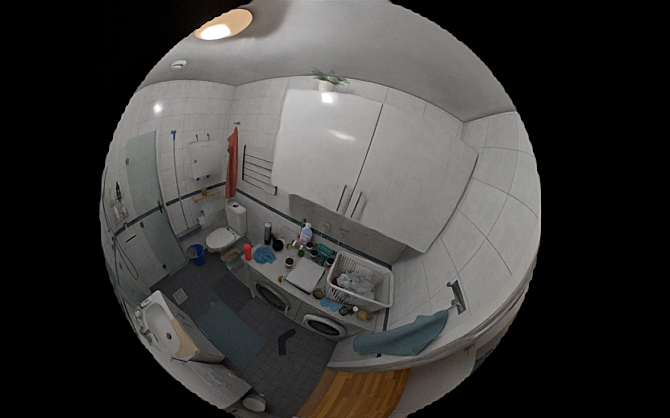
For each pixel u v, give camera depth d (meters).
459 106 0.393
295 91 0.663
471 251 0.343
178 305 0.896
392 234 0.775
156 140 0.587
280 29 0.238
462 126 0.539
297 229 1.525
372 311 0.851
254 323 1.214
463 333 0.164
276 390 0.555
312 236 1.475
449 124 0.593
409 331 0.389
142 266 0.671
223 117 1.270
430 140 0.502
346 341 1.056
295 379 0.738
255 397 0.346
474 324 0.145
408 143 0.561
